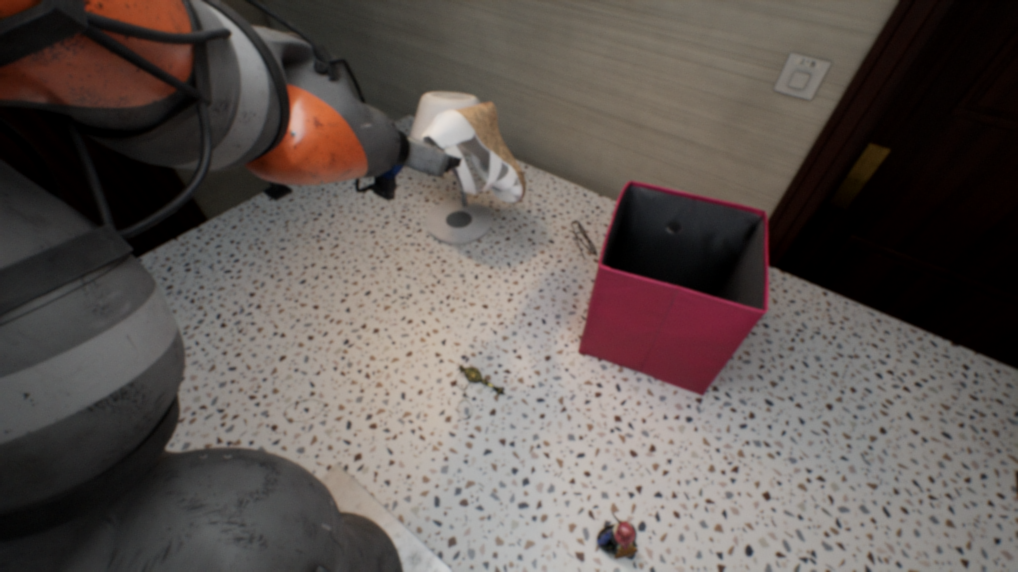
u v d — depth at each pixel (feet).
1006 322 3.796
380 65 5.520
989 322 3.873
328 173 1.726
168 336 0.906
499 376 2.945
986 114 3.104
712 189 3.863
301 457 2.557
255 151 1.263
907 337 3.234
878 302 4.347
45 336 0.692
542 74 4.192
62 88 0.669
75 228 0.783
